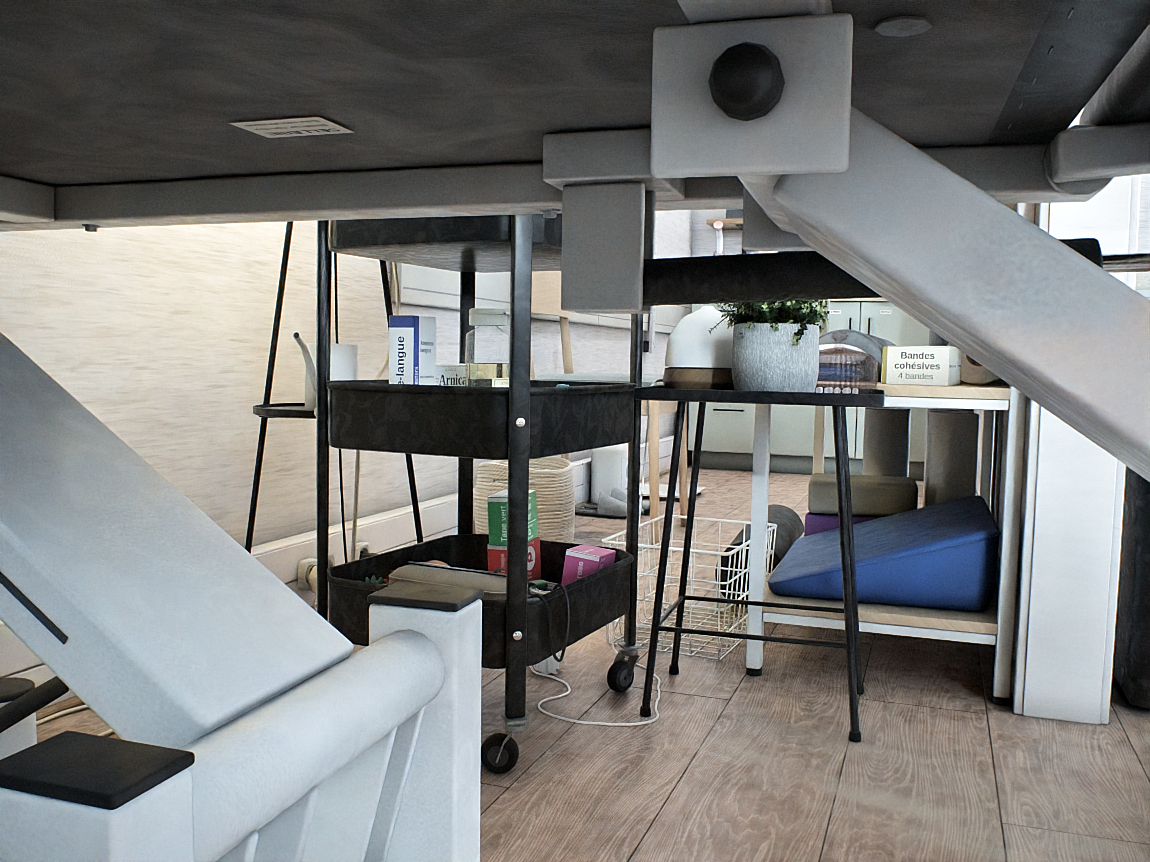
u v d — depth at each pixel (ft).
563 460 8.984
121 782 1.095
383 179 2.321
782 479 14.821
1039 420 4.832
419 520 5.868
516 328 4.012
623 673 5.186
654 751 4.432
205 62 1.495
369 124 1.894
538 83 1.592
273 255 6.432
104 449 1.850
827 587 5.487
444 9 1.254
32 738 2.997
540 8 1.246
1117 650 5.313
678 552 9.056
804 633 6.411
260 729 1.435
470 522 5.661
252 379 6.289
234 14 1.279
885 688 5.339
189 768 1.290
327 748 1.528
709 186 2.099
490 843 3.557
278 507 6.597
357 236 4.323
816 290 1.826
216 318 5.948
